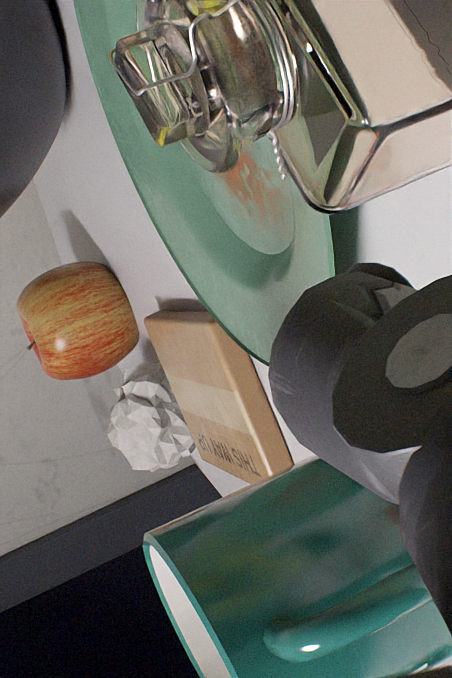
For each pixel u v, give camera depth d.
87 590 2.751
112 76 0.431
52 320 0.654
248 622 0.275
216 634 0.273
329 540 0.288
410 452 0.076
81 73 0.543
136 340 0.685
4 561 0.967
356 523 0.291
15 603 1.002
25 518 0.970
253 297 0.387
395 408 0.080
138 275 0.618
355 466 0.091
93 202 0.648
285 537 0.289
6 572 0.971
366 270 0.106
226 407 0.498
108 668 2.909
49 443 0.947
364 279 0.102
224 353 0.471
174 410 0.634
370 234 0.311
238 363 0.473
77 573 1.020
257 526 0.294
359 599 0.251
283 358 0.100
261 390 0.477
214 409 0.522
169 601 0.343
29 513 0.969
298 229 0.319
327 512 0.294
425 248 0.283
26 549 0.974
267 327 0.383
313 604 0.280
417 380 0.080
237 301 0.405
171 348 0.553
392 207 0.291
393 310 0.090
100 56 0.433
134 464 0.652
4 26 0.486
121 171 0.552
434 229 0.274
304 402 0.096
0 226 0.839
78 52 0.530
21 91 0.507
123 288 0.673
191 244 0.430
